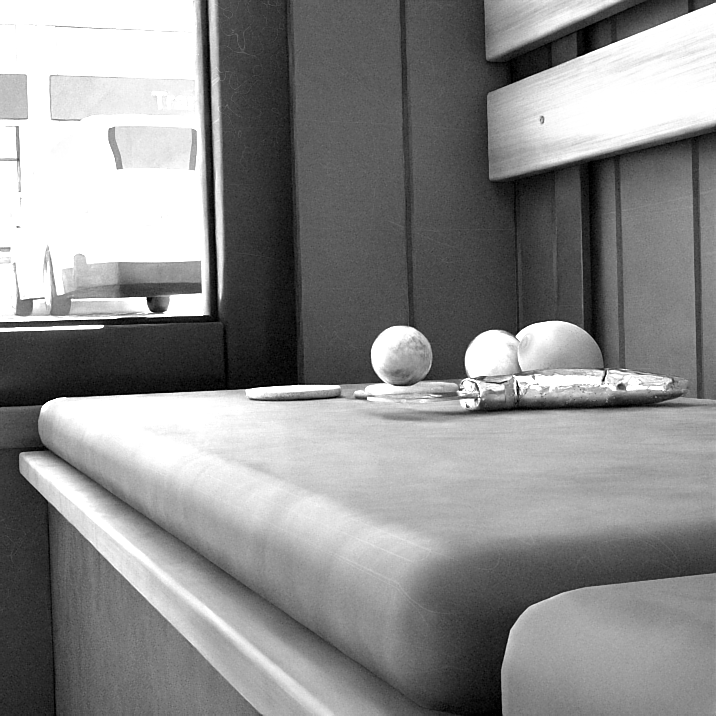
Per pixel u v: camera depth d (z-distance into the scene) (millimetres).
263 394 858
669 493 369
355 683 333
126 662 687
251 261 1065
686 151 903
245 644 378
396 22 1103
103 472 684
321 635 357
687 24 835
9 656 1006
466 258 1128
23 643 1010
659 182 935
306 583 357
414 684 294
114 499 701
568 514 336
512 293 1143
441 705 293
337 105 1087
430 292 1117
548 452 488
